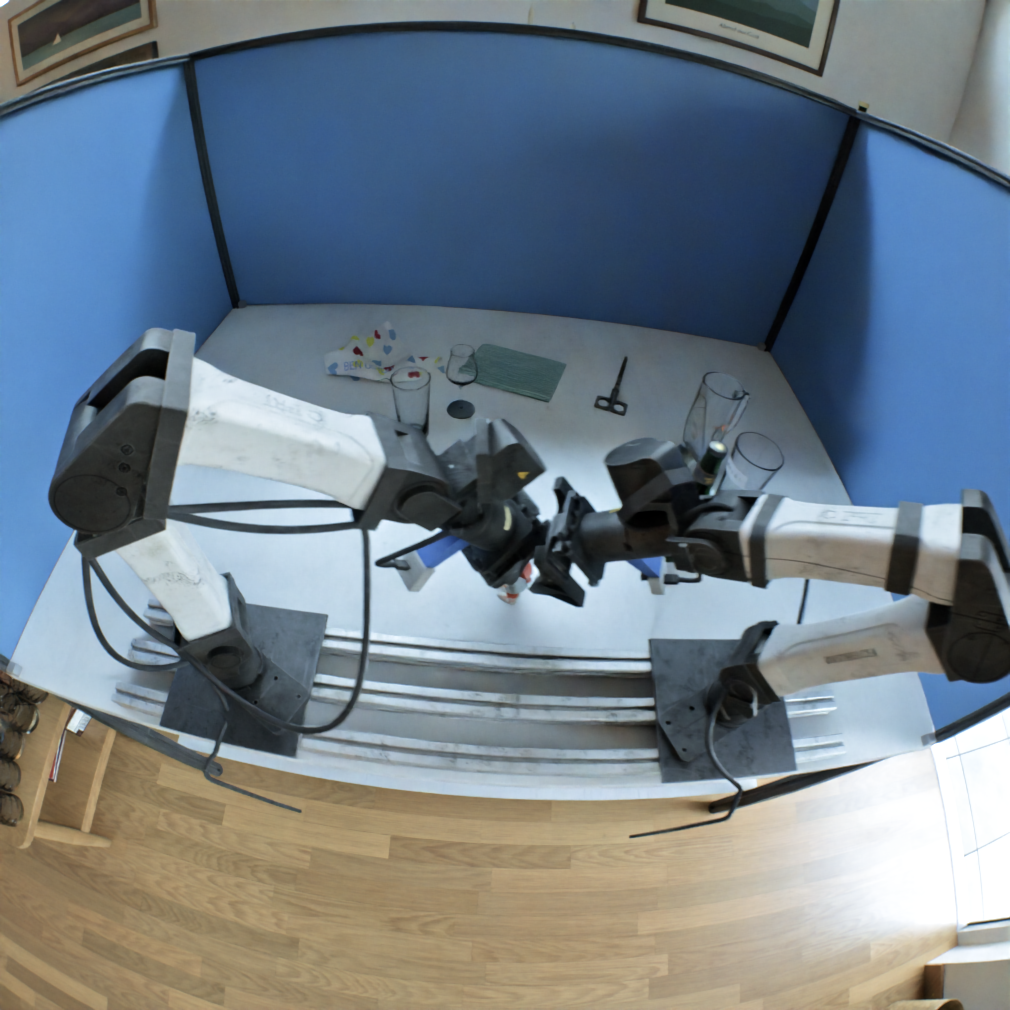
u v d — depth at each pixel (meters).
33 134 0.417
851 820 1.144
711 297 1.152
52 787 0.914
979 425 0.544
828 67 0.955
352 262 1.136
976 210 0.479
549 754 0.538
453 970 0.909
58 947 0.701
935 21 0.677
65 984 0.627
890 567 0.294
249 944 0.882
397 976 0.885
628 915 1.016
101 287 0.696
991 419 0.518
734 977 0.871
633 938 0.972
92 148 0.556
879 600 0.728
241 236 1.064
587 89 0.795
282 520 0.766
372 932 0.958
